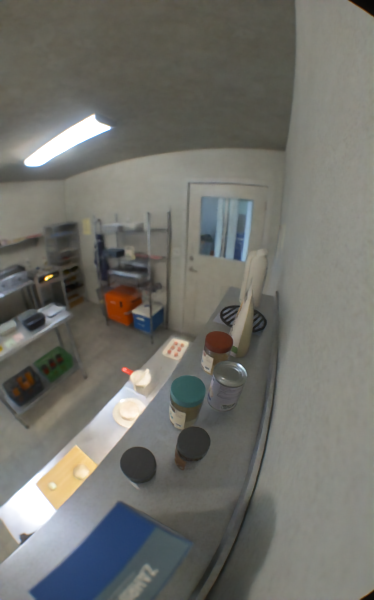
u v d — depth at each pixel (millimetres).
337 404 113
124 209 2474
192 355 517
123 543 64
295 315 385
